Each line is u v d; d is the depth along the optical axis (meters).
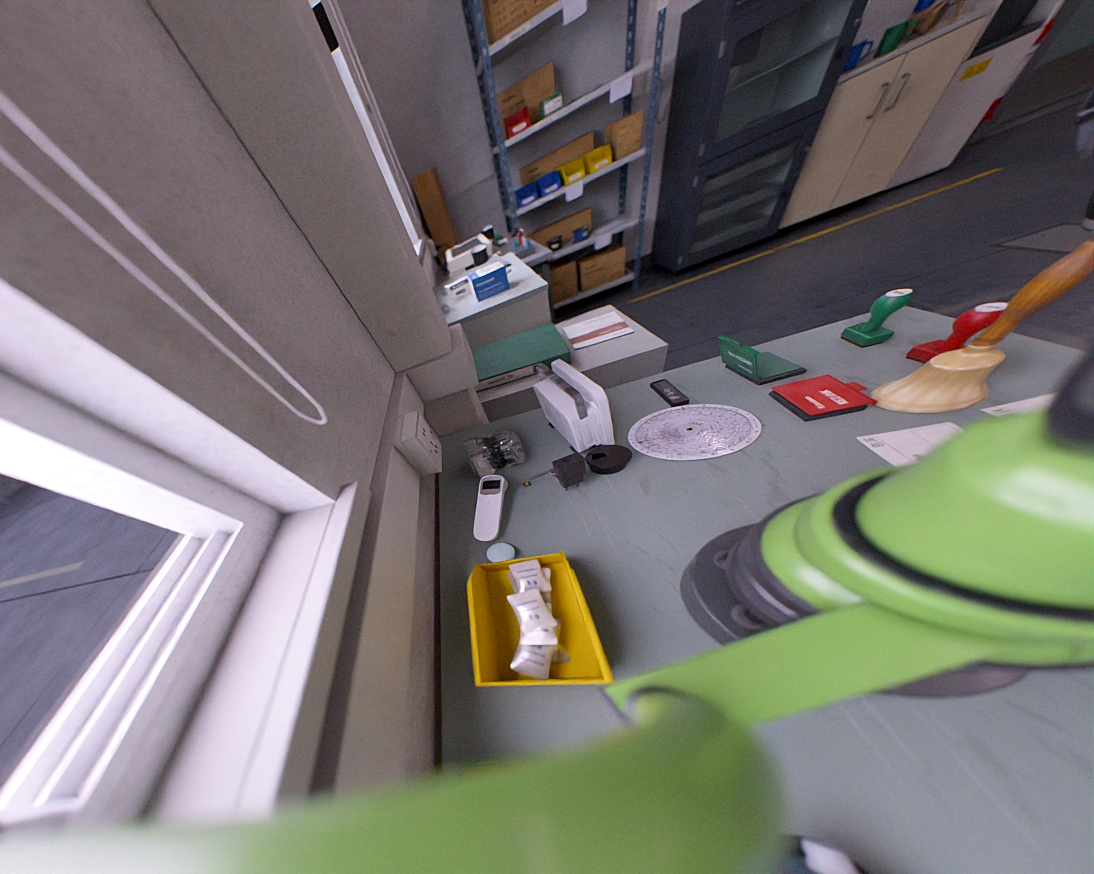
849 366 0.406
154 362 0.176
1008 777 0.183
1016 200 1.566
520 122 1.733
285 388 0.275
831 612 0.156
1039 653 0.129
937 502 0.117
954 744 0.197
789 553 0.182
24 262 0.137
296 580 0.238
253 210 0.314
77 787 0.164
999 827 0.174
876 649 0.142
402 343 0.532
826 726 0.220
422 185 1.970
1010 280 1.275
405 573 0.326
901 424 0.335
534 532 0.416
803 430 0.371
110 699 0.185
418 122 1.932
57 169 0.160
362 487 0.304
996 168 1.796
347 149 0.336
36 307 0.136
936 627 0.139
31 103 0.158
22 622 2.731
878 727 0.211
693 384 0.489
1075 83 1.944
